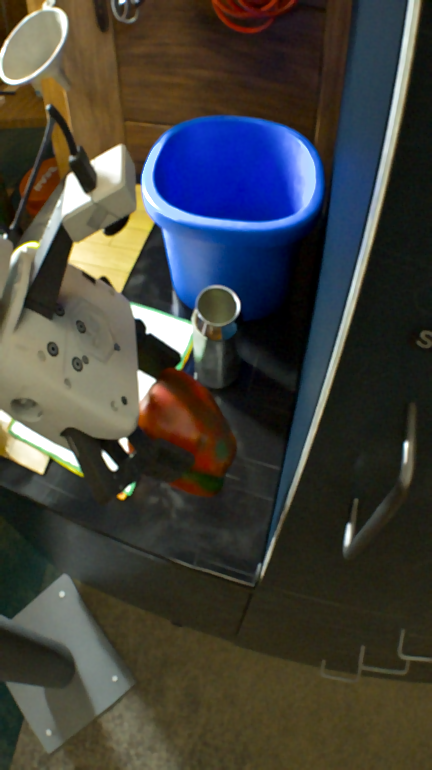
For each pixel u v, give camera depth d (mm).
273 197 719
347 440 231
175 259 618
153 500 545
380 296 156
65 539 760
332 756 1022
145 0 569
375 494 264
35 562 1346
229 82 676
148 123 788
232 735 1082
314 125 689
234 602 672
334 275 281
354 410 210
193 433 333
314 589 463
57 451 573
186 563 506
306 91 643
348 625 568
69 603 1273
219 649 1218
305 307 689
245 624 779
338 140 535
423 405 189
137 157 853
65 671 1088
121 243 765
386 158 124
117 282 719
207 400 348
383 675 981
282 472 546
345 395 204
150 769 1026
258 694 1143
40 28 620
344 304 193
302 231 525
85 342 266
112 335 289
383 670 647
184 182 697
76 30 654
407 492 177
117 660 1189
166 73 694
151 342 350
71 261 749
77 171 184
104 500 261
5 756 1005
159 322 675
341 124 494
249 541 517
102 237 776
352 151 262
